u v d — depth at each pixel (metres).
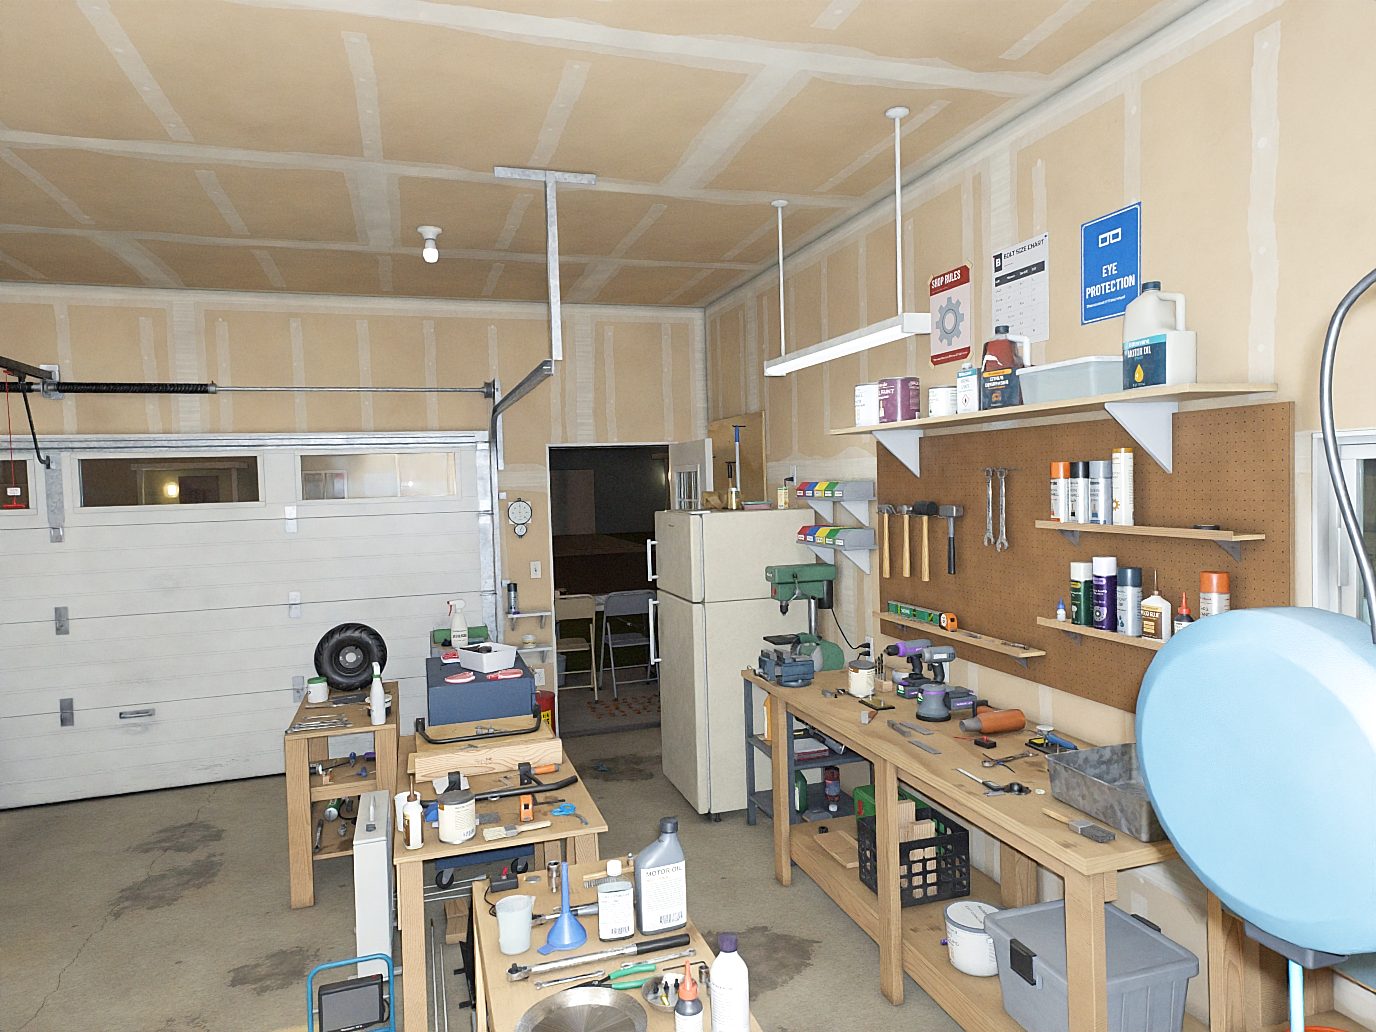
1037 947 2.466
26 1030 3.074
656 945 1.794
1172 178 2.521
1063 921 2.602
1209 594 2.333
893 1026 2.905
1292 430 2.204
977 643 3.247
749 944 3.422
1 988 3.340
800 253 4.838
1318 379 2.148
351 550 5.689
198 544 5.426
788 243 4.698
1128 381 2.449
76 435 5.224
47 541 5.197
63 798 5.261
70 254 4.579
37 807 5.227
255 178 3.514
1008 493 3.210
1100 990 2.115
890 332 3.045
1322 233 2.129
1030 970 2.406
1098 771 2.489
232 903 3.917
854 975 3.197
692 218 4.191
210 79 2.672
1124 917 2.612
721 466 6.143
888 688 3.642
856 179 3.713
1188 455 2.475
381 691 3.940
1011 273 3.180
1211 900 2.098
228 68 2.605
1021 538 3.152
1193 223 2.460
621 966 1.747
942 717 3.187
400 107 2.886
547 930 1.897
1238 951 2.093
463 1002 3.104
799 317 4.881
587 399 6.171
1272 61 2.235
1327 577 2.181
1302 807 0.697
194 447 5.401
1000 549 3.219
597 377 6.188
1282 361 2.231
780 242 3.987
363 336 5.720
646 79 2.729
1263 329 2.276
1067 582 2.943
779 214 3.982
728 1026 1.484
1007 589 3.238
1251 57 2.287
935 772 2.658
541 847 3.878
